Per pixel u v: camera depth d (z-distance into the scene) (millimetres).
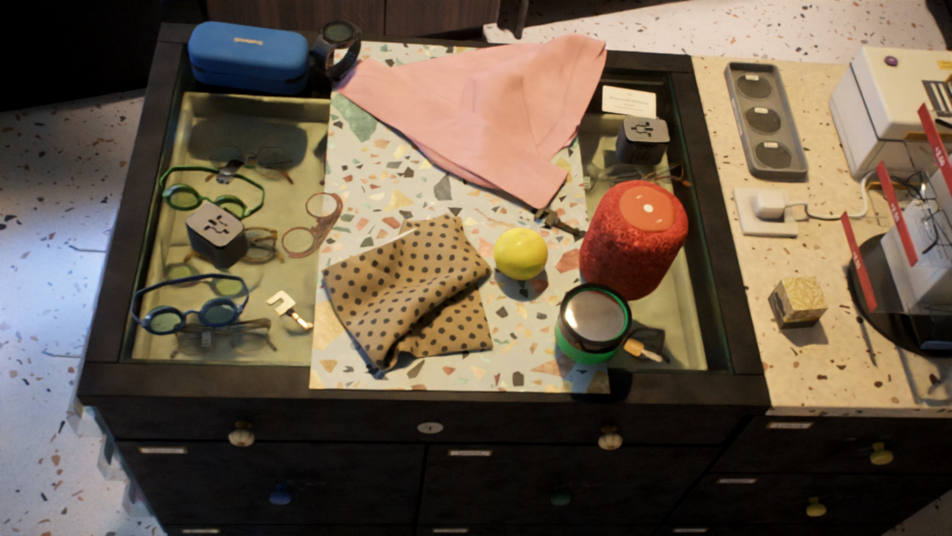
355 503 1419
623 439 1245
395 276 1187
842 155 1427
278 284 1320
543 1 2897
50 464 1904
